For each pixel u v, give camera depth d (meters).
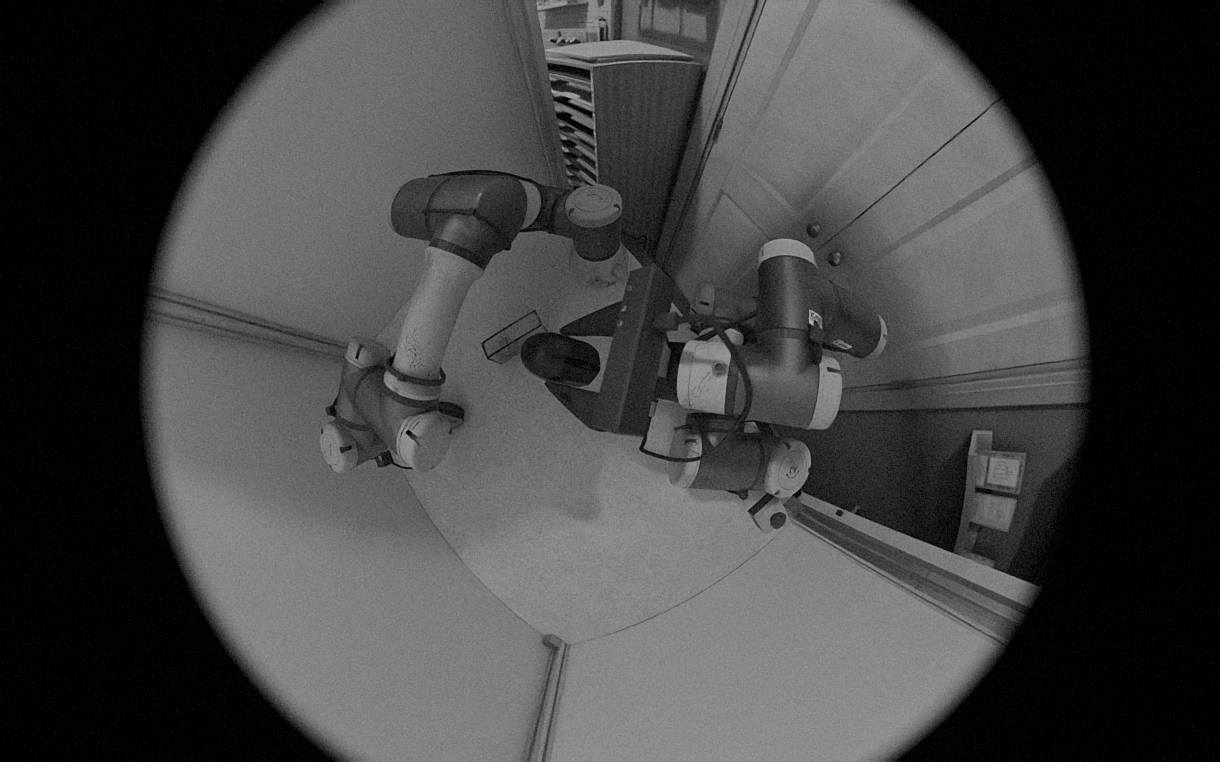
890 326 0.343
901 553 0.139
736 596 0.357
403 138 0.156
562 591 0.437
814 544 0.335
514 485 0.466
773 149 0.347
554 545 0.453
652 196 0.817
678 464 0.306
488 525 0.453
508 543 0.450
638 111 0.379
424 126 0.164
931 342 0.223
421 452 0.158
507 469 0.469
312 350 0.270
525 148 0.356
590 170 0.592
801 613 0.203
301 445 0.178
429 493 0.456
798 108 0.191
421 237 0.166
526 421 0.481
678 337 0.502
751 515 0.448
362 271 0.310
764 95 0.221
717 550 0.453
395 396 0.148
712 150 0.509
